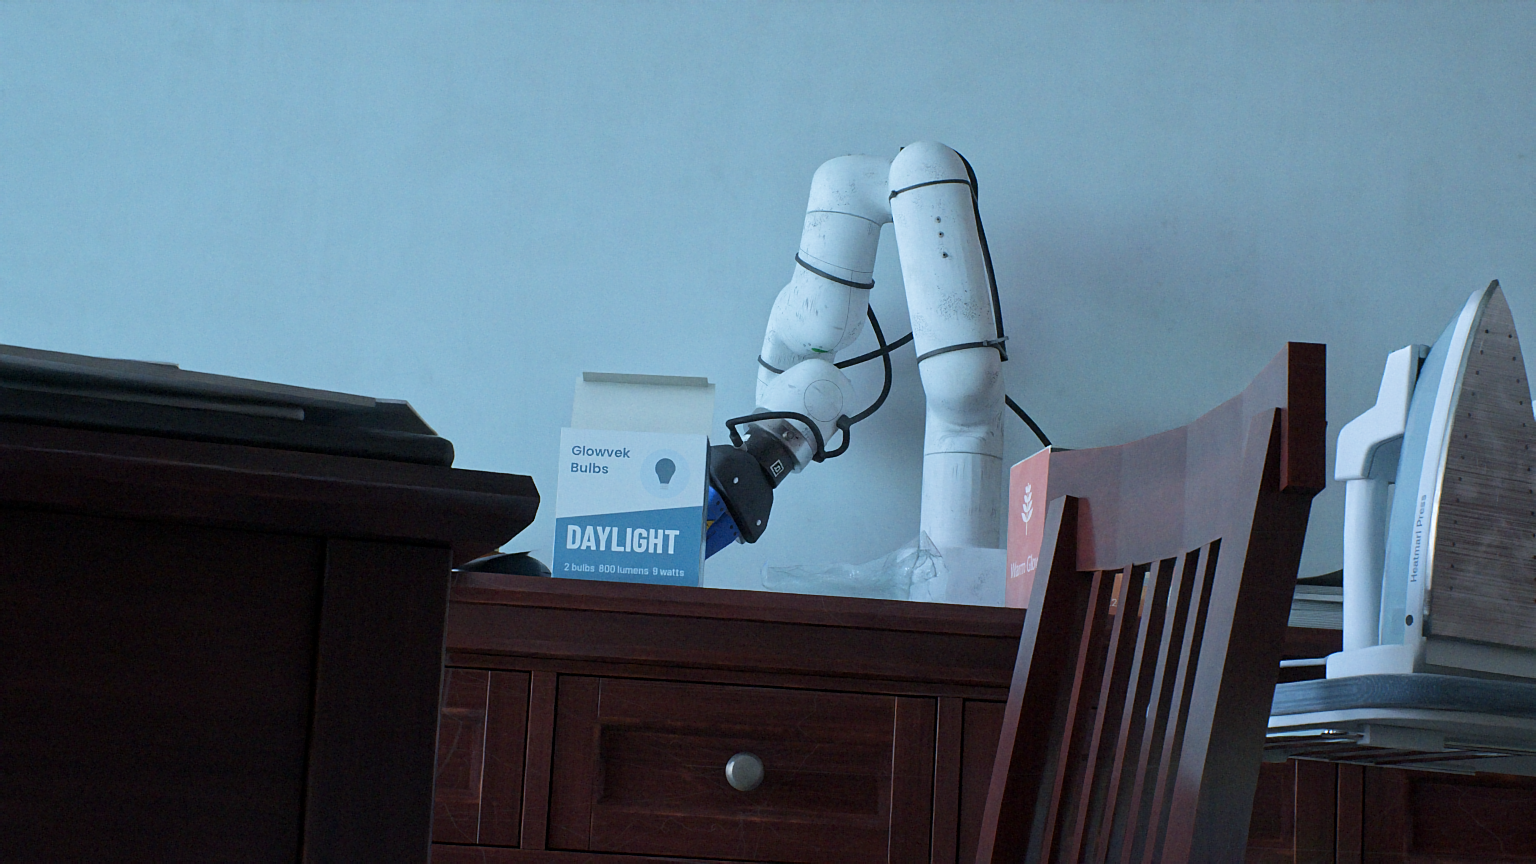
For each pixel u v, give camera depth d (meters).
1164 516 2.082
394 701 1.377
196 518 1.351
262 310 3.376
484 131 3.426
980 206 3.457
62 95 3.395
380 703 1.375
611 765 2.877
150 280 3.372
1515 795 2.939
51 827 1.336
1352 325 3.469
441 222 3.407
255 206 3.393
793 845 2.871
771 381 3.319
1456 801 2.934
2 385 1.355
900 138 3.461
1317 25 3.519
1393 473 2.374
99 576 1.356
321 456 1.355
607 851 2.858
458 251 3.403
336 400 1.374
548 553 3.360
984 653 2.889
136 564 1.361
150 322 3.365
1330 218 3.486
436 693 1.383
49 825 1.336
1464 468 2.258
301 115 3.413
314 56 3.424
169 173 3.391
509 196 3.417
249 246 3.386
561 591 2.850
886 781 2.889
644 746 2.882
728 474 3.205
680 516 2.953
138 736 1.352
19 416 1.325
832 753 2.895
